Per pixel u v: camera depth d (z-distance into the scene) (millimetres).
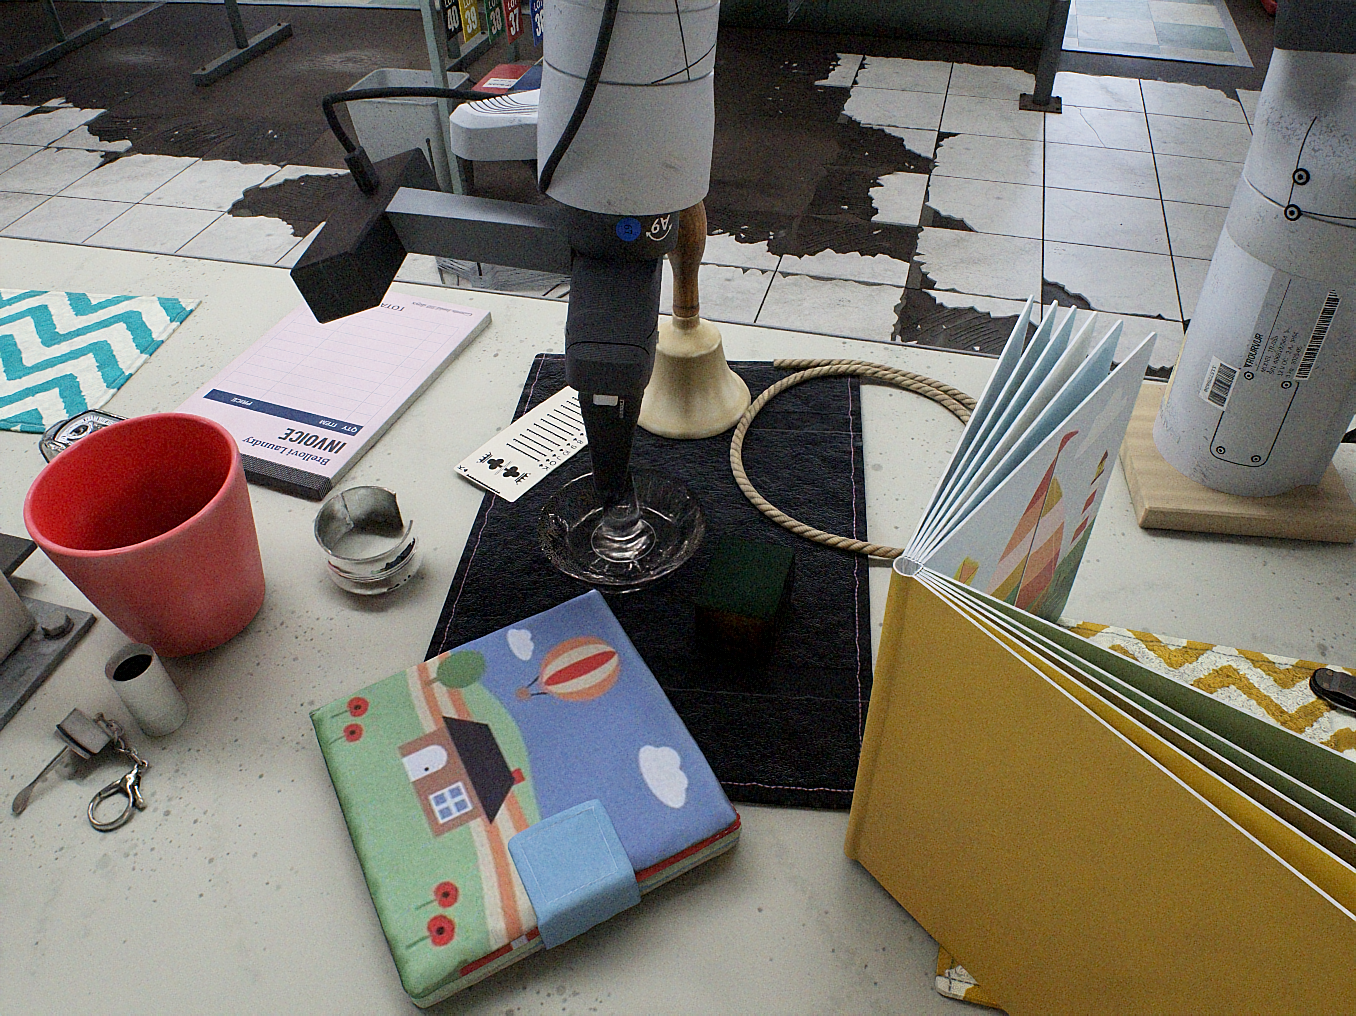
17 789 472
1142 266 2538
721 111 3353
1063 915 323
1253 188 490
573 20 372
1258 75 3522
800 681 504
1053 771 295
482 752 450
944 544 321
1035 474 364
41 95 3773
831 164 3031
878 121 3250
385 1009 395
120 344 755
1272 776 257
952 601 303
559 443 644
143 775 477
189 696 512
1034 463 357
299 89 3649
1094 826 290
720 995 396
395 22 4195
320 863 442
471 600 550
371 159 2795
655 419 648
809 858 438
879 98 3396
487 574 564
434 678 479
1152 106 3311
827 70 3621
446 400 692
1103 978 319
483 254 449
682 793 432
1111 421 416
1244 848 245
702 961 406
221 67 3761
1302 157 455
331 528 584
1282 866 237
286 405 681
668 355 628
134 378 725
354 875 438
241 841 451
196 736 494
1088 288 2465
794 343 730
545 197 2915
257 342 740
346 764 447
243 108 3539
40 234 2873
